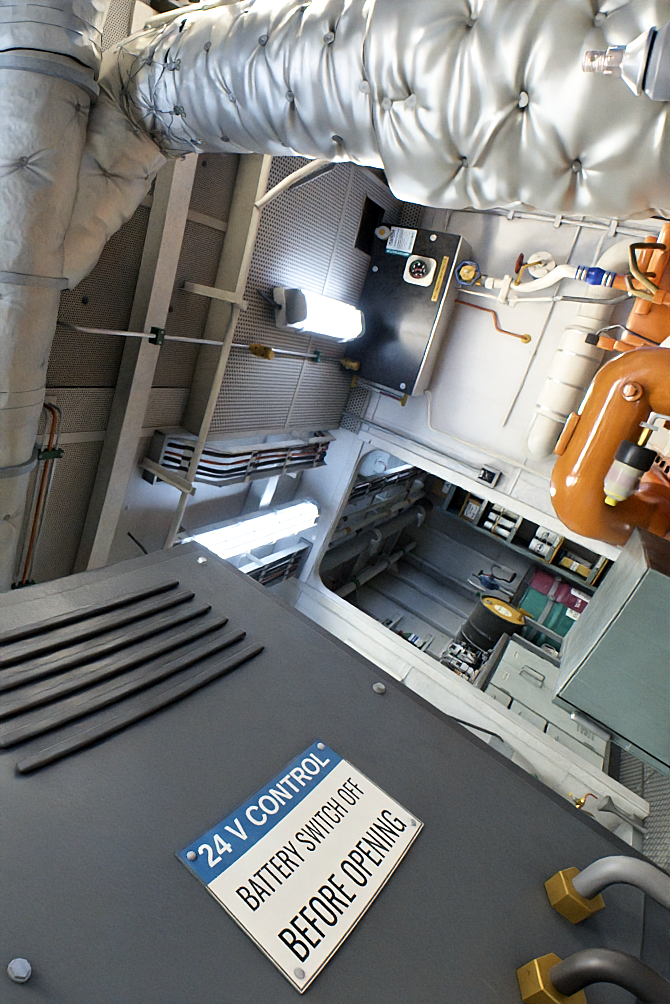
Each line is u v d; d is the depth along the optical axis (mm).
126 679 279
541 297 1481
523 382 1748
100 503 1840
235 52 749
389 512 3594
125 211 1153
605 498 546
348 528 3183
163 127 1001
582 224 1442
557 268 1255
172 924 156
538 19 373
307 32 633
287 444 2124
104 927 155
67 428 1680
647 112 336
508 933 141
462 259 1794
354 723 256
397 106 563
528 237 1634
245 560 2577
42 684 269
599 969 102
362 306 2148
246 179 1561
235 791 214
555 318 1602
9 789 208
